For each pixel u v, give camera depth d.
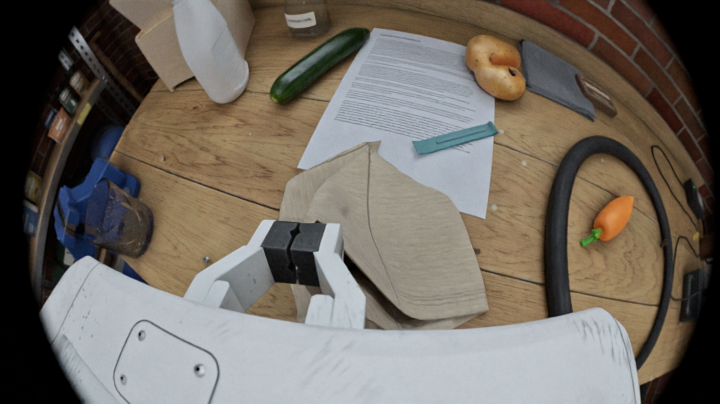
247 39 0.371
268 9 0.431
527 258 0.232
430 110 0.297
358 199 0.238
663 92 0.194
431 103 0.301
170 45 0.259
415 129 0.287
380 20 0.379
